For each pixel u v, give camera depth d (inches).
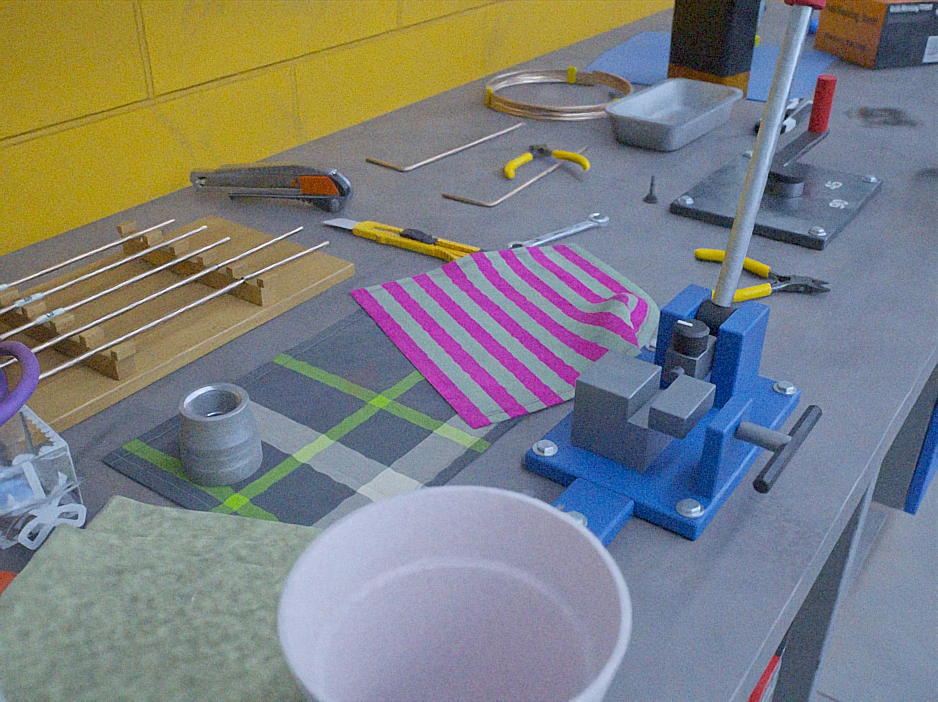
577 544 15.38
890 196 40.53
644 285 33.18
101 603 19.51
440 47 52.60
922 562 72.00
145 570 20.34
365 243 36.10
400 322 30.61
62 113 35.32
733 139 46.96
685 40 52.17
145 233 33.12
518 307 31.55
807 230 36.19
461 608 16.81
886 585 69.90
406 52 50.36
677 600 20.36
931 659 63.99
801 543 21.91
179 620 19.13
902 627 66.42
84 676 17.92
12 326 29.34
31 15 33.24
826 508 22.98
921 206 39.58
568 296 32.31
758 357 26.19
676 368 24.43
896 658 64.05
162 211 38.69
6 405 22.23
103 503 23.00
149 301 30.96
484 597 16.66
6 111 33.55
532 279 33.40
